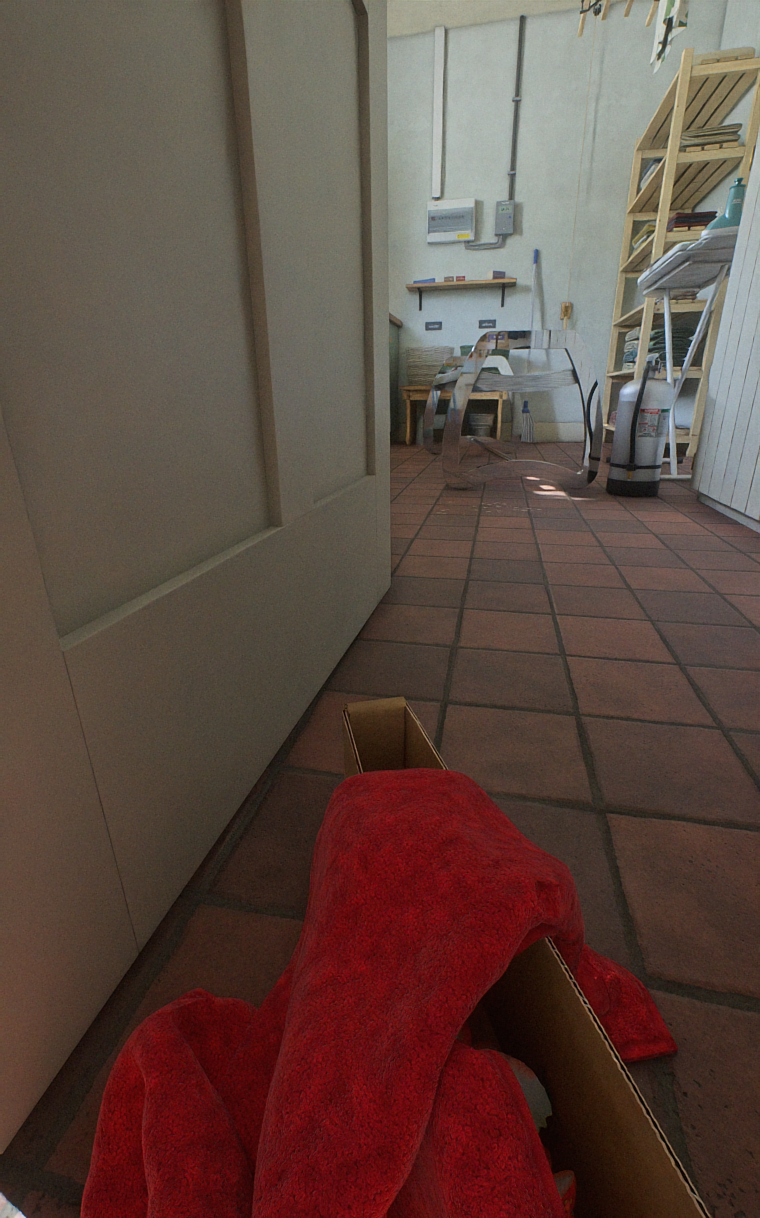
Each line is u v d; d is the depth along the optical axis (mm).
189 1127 241
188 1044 276
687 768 545
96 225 298
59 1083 301
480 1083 192
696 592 1025
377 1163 182
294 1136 196
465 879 251
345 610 772
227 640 448
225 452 448
